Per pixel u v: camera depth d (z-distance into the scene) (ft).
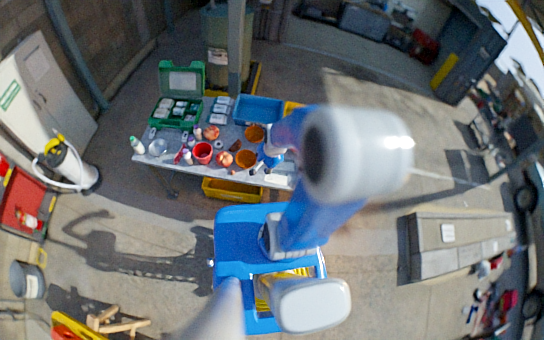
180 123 3.697
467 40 8.791
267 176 3.604
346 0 11.375
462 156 8.358
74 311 2.890
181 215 5.307
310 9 13.085
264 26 10.221
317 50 10.989
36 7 1.969
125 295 3.773
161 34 10.620
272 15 9.442
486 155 9.173
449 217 5.562
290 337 3.844
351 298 4.510
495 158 7.670
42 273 3.057
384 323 4.008
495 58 6.210
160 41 10.084
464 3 4.803
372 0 12.068
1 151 2.237
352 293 4.593
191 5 13.486
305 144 0.665
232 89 5.511
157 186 5.636
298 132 0.866
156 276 4.289
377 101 9.179
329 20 13.399
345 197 0.524
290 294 0.910
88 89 5.800
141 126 6.691
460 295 4.189
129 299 3.743
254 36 10.806
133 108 7.103
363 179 0.487
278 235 1.185
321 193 0.555
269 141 1.648
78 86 5.665
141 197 5.370
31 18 2.011
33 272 2.635
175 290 4.193
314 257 1.689
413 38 12.660
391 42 13.888
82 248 4.100
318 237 0.973
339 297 0.908
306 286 0.942
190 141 3.357
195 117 3.811
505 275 4.188
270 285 1.320
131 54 8.746
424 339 3.424
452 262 4.526
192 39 10.305
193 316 0.393
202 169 3.524
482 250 4.707
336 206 0.653
